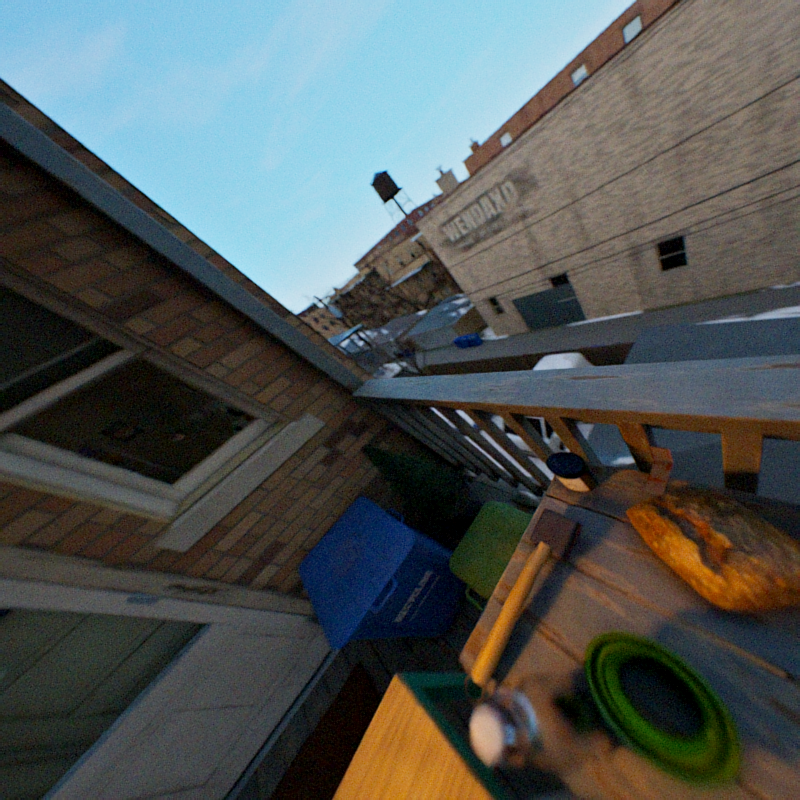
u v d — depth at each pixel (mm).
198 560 985
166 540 891
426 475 1154
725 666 296
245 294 934
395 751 470
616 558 419
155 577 884
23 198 705
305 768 995
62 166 682
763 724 261
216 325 966
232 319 993
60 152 678
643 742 258
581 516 492
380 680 1089
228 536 1033
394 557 874
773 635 295
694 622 331
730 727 240
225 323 981
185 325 915
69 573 771
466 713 885
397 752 468
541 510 540
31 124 704
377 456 1087
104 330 892
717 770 234
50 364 914
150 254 853
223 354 984
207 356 957
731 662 296
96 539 828
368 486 1393
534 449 759
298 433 1119
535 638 397
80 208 765
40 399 824
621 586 391
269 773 1047
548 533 463
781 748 249
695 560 327
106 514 836
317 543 1251
